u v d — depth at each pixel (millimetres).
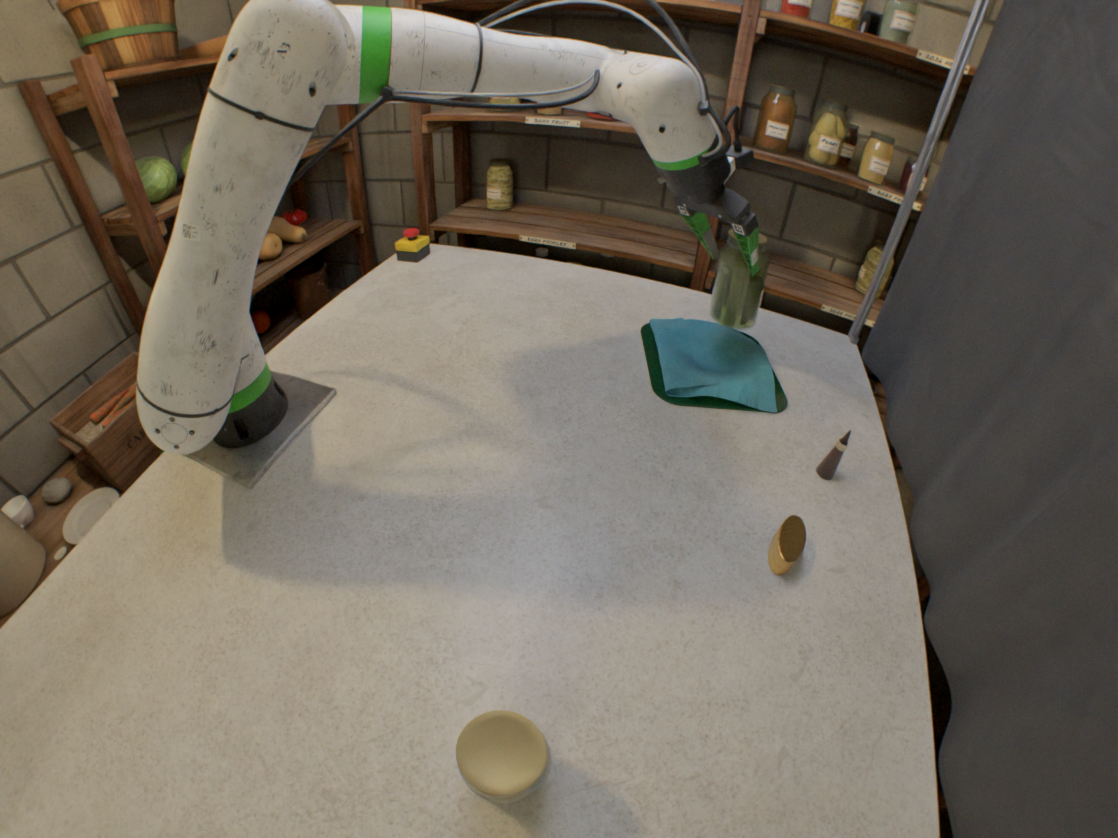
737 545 598
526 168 1455
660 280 1605
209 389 422
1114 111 286
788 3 712
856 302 1195
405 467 668
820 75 960
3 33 563
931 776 361
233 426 637
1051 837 221
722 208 598
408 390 788
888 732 405
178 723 372
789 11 722
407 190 1631
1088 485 293
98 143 872
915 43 800
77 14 583
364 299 1015
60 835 264
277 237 1410
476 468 674
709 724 431
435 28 406
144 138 995
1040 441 379
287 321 1799
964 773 330
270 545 555
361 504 616
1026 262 434
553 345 898
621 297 1053
